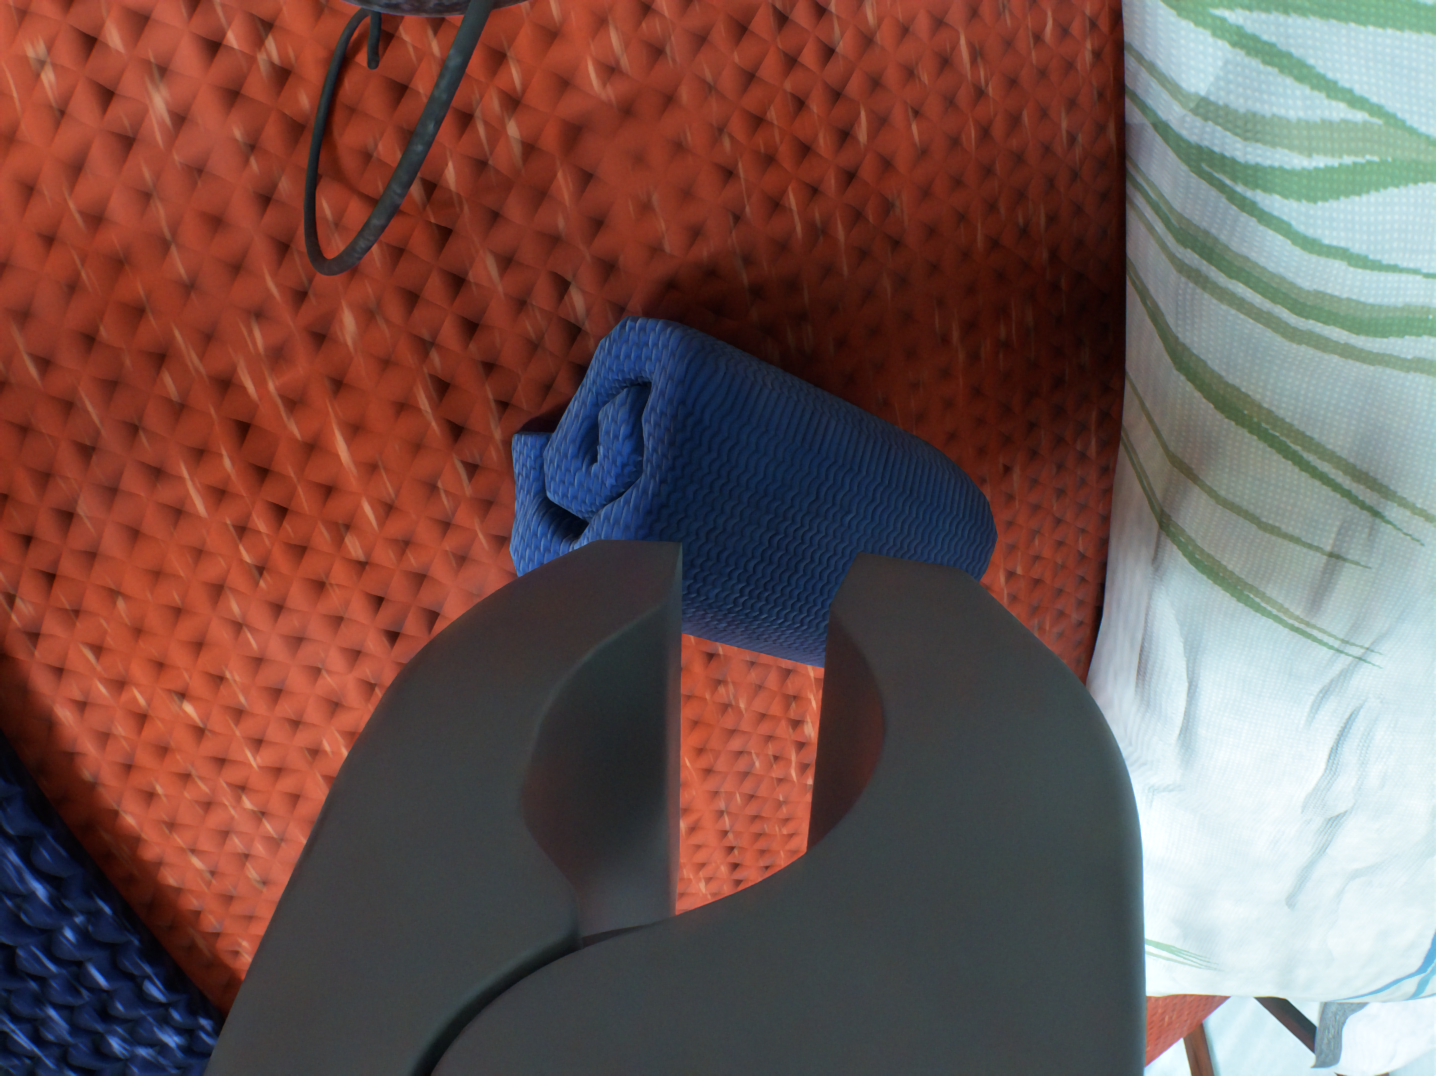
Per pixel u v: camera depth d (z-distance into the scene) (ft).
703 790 0.983
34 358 0.538
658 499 0.589
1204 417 0.664
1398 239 0.499
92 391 0.566
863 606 0.428
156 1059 0.763
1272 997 3.783
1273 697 0.791
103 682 0.647
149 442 0.598
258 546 0.666
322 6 0.535
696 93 0.672
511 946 0.252
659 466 0.592
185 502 0.627
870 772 0.365
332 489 0.676
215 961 0.799
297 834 0.783
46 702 0.630
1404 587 0.640
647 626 0.412
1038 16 0.769
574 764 0.375
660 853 0.478
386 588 0.729
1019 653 0.394
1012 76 0.785
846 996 0.243
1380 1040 2.142
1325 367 0.578
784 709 0.984
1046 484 1.023
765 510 0.623
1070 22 0.786
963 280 0.855
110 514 0.604
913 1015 0.237
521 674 0.357
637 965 0.249
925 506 0.700
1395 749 0.778
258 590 0.680
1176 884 1.054
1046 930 0.260
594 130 0.652
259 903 0.793
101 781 0.676
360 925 0.253
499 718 0.332
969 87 0.771
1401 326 0.527
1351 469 0.611
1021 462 0.990
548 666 0.363
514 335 0.692
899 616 0.421
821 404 0.672
